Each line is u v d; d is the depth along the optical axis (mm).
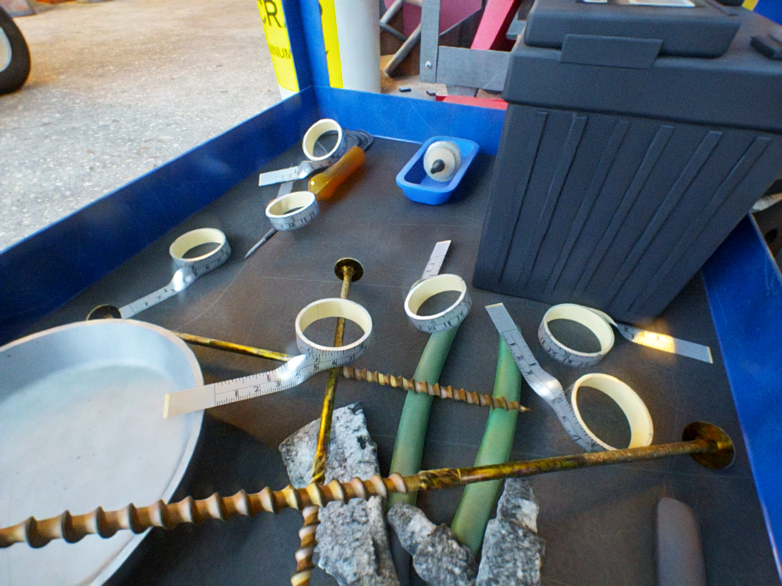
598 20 137
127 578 145
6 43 929
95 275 266
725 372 210
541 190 191
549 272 227
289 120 416
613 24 136
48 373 192
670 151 158
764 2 258
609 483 169
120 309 248
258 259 284
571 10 139
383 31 1176
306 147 339
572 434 177
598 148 167
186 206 321
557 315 237
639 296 215
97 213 256
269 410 195
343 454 166
